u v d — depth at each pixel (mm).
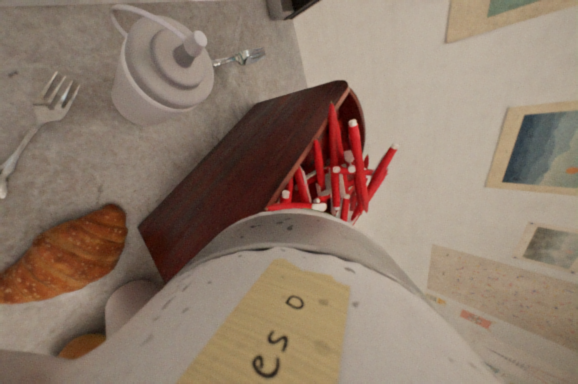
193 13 301
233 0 343
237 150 284
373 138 1249
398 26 884
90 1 220
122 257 284
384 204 1474
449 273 1424
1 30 186
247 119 361
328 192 257
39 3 196
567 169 783
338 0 979
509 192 944
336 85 256
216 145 353
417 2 806
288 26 443
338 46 1093
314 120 223
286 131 242
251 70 391
